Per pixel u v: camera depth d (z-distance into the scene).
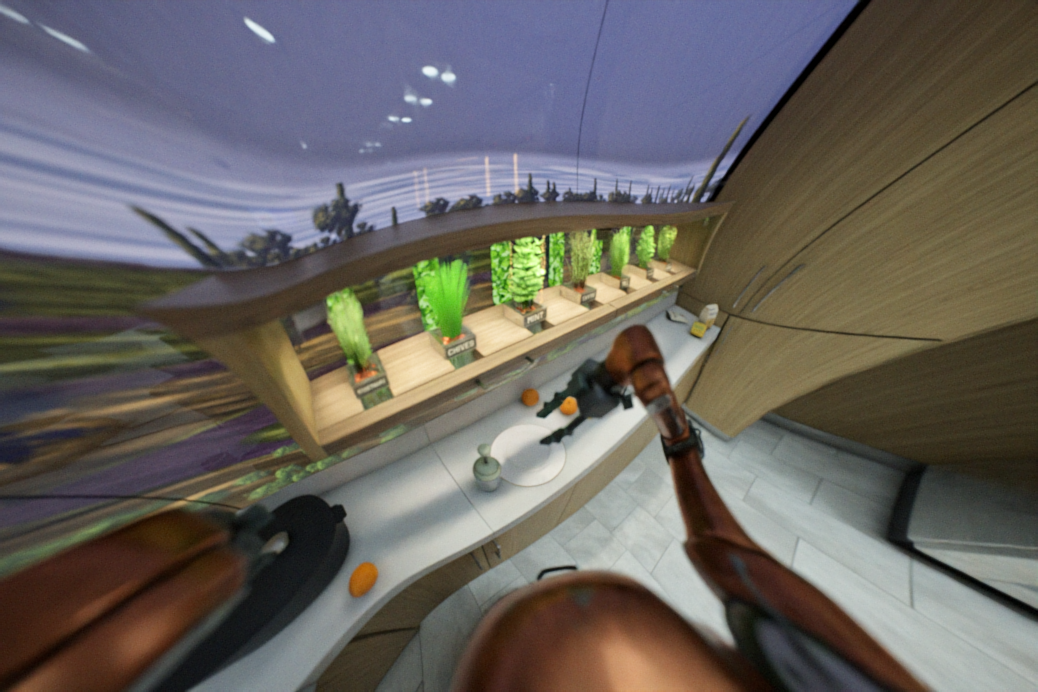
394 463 0.952
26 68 0.332
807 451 1.792
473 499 0.843
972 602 1.369
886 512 1.563
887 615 1.282
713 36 0.793
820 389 1.734
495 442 1.016
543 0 0.502
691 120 0.921
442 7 0.426
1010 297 1.097
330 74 0.385
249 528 0.346
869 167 1.117
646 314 1.557
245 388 0.523
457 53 0.450
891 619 1.277
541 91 0.558
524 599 0.266
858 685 0.266
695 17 0.726
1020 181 1.044
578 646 0.225
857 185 1.131
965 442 1.608
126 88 0.343
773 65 1.033
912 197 1.098
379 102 0.418
